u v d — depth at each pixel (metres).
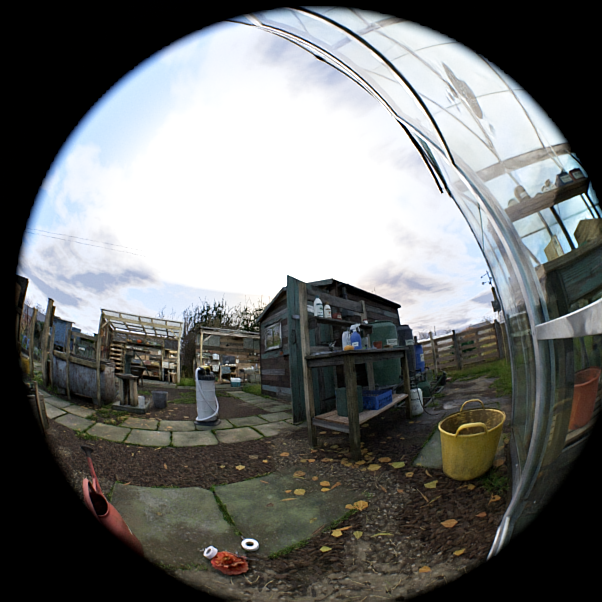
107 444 0.465
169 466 0.647
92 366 1.081
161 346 6.244
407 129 0.711
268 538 0.301
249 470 0.864
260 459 1.043
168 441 1.001
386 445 1.134
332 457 1.074
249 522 0.382
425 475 0.612
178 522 0.228
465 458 0.464
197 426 1.577
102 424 0.669
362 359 1.306
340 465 0.942
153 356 5.722
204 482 0.616
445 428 0.746
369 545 0.246
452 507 0.293
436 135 0.334
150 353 6.010
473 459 0.433
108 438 0.542
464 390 2.023
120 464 0.376
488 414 0.627
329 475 0.825
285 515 0.463
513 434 0.428
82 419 0.472
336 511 0.487
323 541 0.299
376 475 0.752
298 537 0.323
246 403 3.266
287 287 2.452
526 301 0.267
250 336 7.437
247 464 0.942
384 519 0.379
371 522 0.378
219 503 0.469
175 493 0.417
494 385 1.641
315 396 2.344
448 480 0.487
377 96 0.500
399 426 1.476
